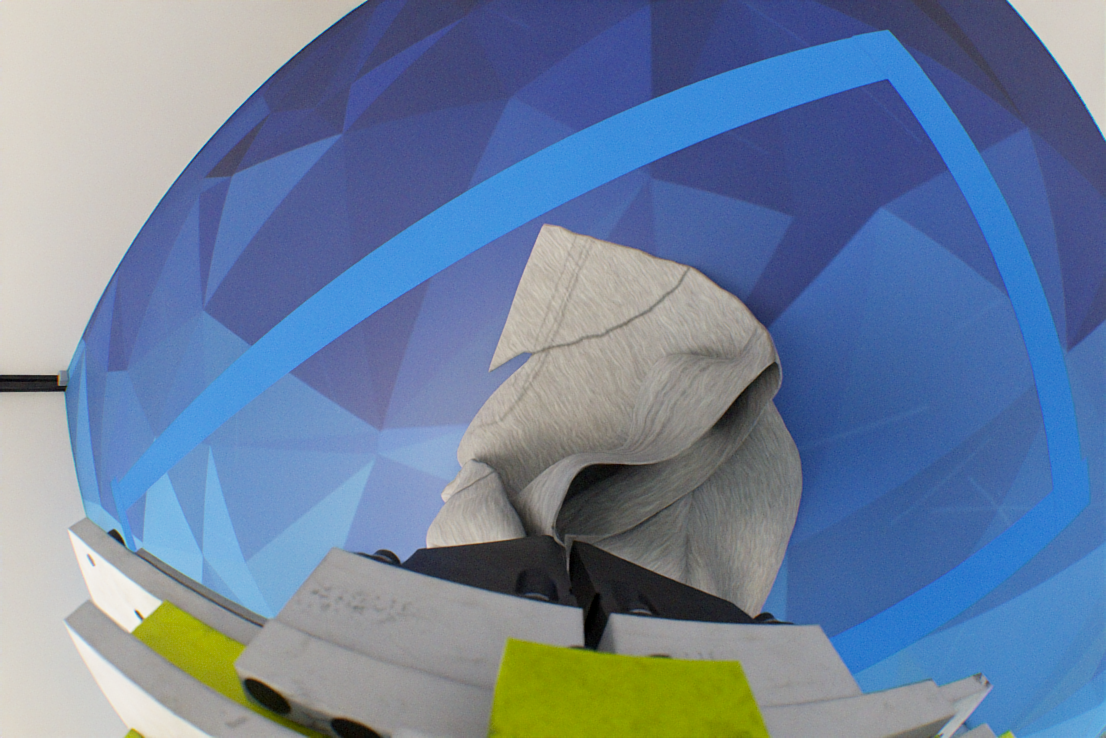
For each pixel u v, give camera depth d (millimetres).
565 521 144
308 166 237
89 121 159
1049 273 135
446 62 215
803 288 174
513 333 201
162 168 262
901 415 162
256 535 247
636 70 190
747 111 177
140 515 300
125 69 149
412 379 216
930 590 154
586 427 189
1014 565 139
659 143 188
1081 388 128
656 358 183
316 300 231
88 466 349
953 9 136
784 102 173
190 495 269
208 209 266
